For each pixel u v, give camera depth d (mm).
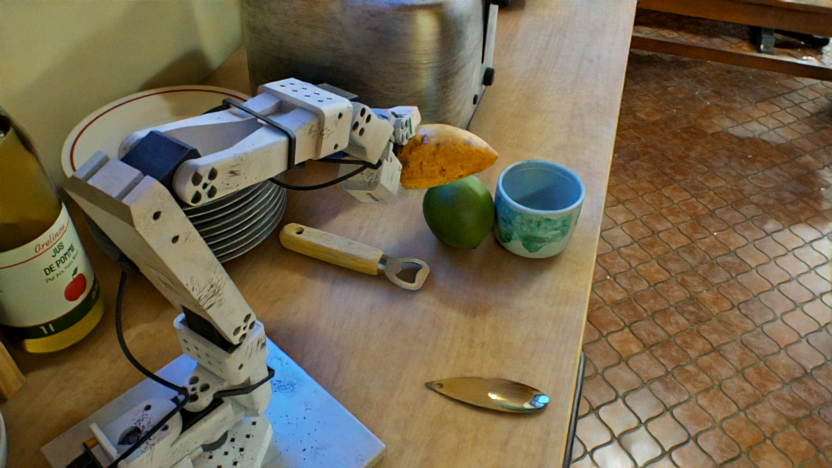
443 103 708
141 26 743
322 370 549
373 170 483
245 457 459
